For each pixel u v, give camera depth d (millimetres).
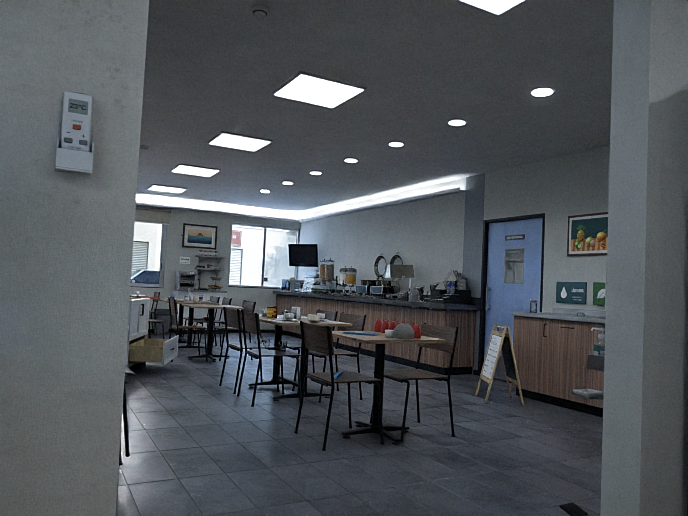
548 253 6616
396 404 5375
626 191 2050
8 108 1049
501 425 4719
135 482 3008
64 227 1091
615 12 2138
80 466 1097
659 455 1990
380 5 3263
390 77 4365
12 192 1050
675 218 2062
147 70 4462
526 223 7019
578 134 5646
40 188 1073
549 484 3293
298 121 5659
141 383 5830
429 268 8611
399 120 5464
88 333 1108
